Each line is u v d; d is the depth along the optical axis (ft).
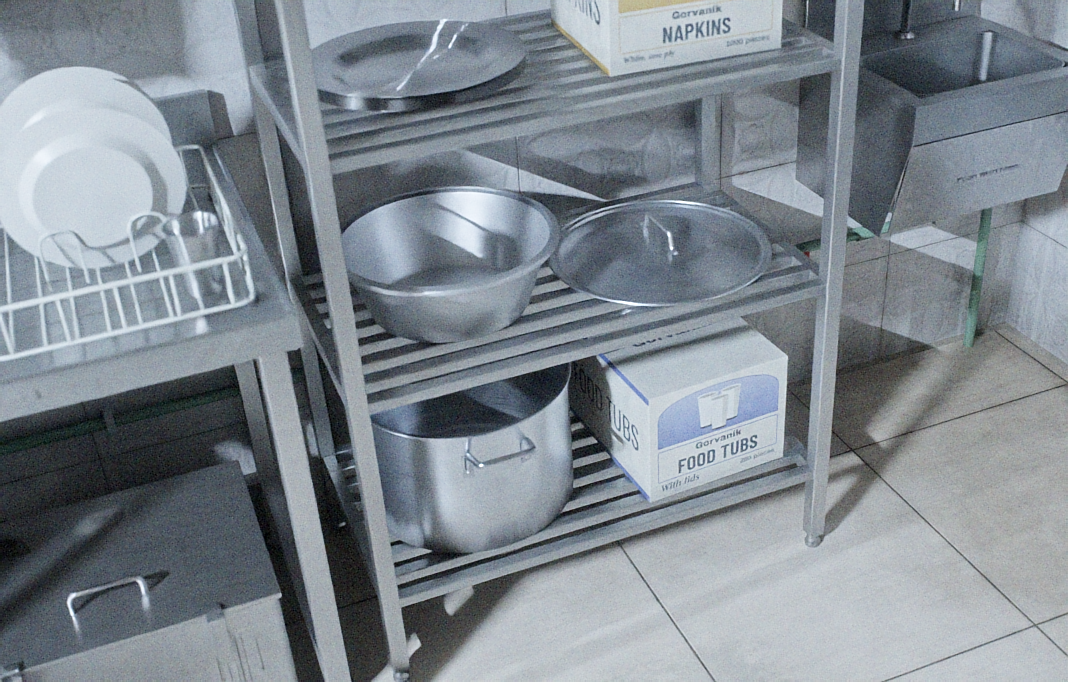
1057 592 7.884
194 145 6.500
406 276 7.660
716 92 6.406
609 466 8.180
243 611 6.498
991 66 8.584
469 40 6.804
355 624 7.996
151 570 6.721
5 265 6.086
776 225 9.164
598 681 7.473
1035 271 10.061
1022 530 8.393
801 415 9.649
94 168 5.520
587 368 8.204
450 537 7.457
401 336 7.022
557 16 7.187
